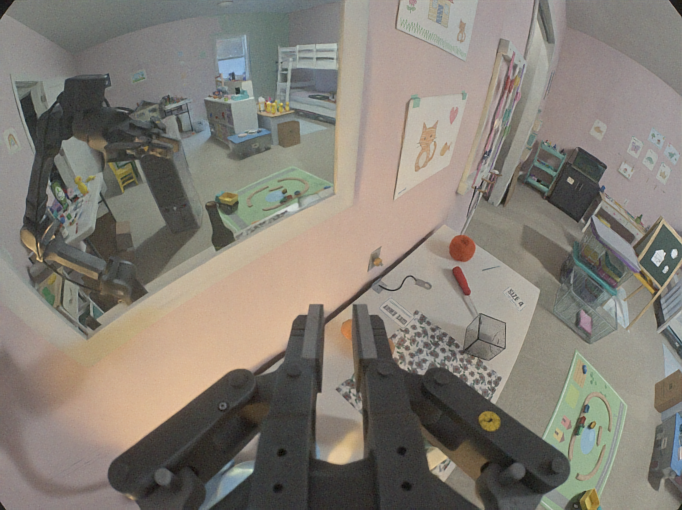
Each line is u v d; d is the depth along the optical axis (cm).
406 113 35.9
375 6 18.6
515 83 57.8
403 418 5.3
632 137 144.8
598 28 82.2
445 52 31.9
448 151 56.9
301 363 7.7
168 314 24.9
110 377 20.8
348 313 59.8
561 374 116.7
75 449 16.8
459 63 36.8
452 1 23.6
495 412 5.4
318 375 8.4
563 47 157.1
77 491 16.7
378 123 32.8
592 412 90.9
